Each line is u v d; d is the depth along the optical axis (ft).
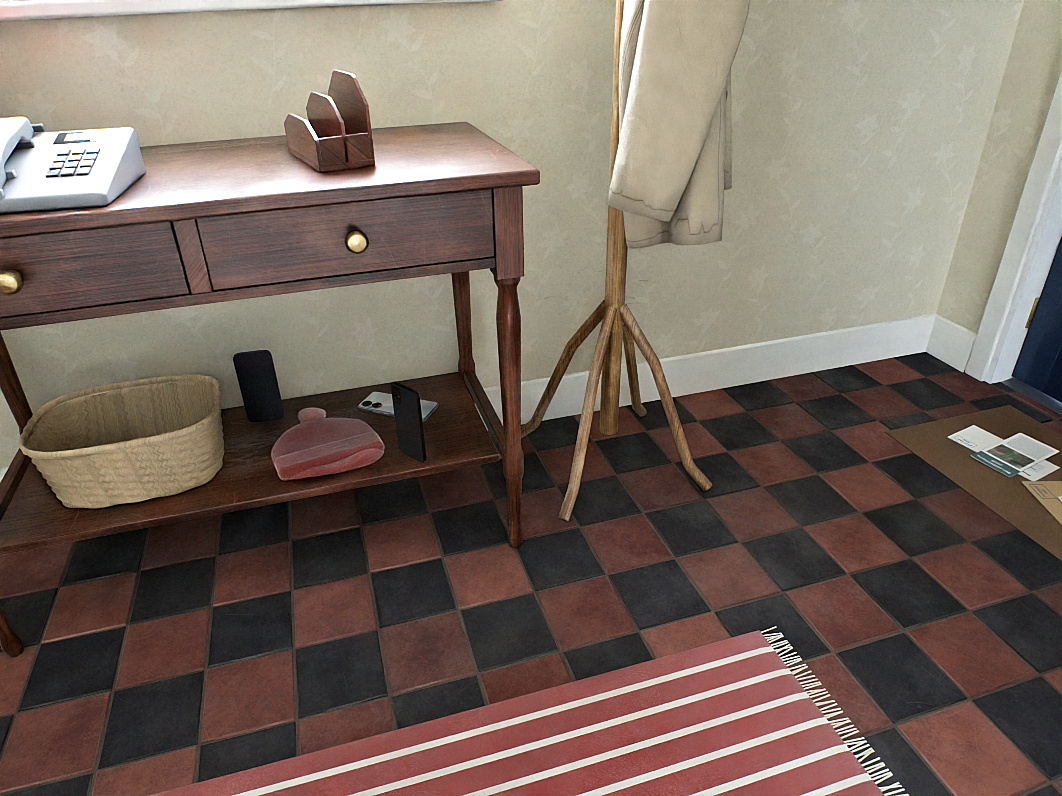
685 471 5.617
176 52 4.266
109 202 3.126
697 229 4.207
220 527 5.155
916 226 6.570
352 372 5.622
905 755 3.510
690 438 6.019
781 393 6.642
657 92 3.784
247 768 3.531
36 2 3.870
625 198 4.016
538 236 5.528
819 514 5.127
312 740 3.661
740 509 5.198
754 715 3.708
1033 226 5.981
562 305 5.883
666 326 6.289
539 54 4.883
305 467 4.419
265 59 4.422
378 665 4.066
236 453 4.694
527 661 4.072
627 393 6.446
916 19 5.568
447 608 4.431
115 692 3.930
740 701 3.784
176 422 4.807
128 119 4.359
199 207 3.158
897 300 6.944
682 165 3.973
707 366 6.566
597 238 5.683
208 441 4.305
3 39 3.987
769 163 5.807
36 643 4.245
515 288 3.952
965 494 5.283
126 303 3.368
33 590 4.627
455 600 4.503
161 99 4.360
